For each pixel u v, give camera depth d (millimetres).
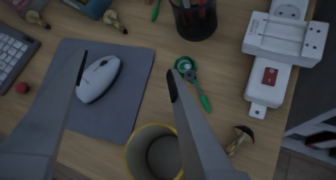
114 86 430
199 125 130
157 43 446
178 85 160
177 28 430
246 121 358
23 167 76
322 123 597
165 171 349
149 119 395
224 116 368
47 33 524
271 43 333
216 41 419
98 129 406
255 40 327
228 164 112
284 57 325
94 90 405
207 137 124
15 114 464
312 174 929
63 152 410
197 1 460
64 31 514
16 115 462
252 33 332
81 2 472
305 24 323
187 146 124
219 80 391
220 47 413
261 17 338
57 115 102
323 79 519
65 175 1165
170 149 359
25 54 499
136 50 447
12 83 495
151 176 332
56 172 1181
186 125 131
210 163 109
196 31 397
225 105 374
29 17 528
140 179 283
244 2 435
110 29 486
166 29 453
